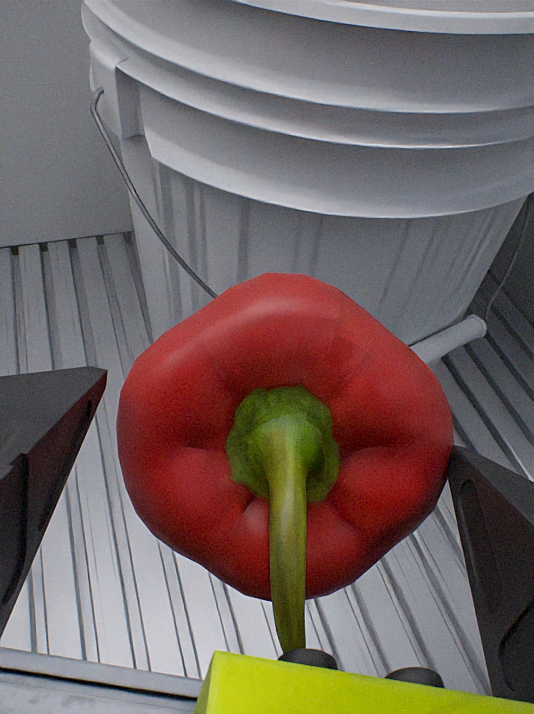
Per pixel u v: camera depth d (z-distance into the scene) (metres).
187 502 0.130
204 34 0.244
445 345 0.389
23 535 0.091
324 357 0.128
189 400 0.129
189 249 0.346
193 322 0.133
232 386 0.131
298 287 0.133
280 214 0.295
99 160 0.601
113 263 0.639
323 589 0.134
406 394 0.128
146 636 0.394
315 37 0.228
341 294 0.138
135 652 0.397
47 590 0.408
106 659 0.382
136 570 0.422
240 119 0.254
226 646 0.394
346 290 0.332
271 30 0.230
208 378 0.129
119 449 0.137
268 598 0.134
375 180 0.275
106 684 0.067
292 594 0.110
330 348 0.128
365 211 0.279
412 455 0.132
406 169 0.272
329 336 0.128
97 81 0.301
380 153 0.264
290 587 0.111
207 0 0.233
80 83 0.540
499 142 0.262
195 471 0.133
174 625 0.400
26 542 0.092
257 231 0.308
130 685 0.067
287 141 0.264
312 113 0.252
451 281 0.355
